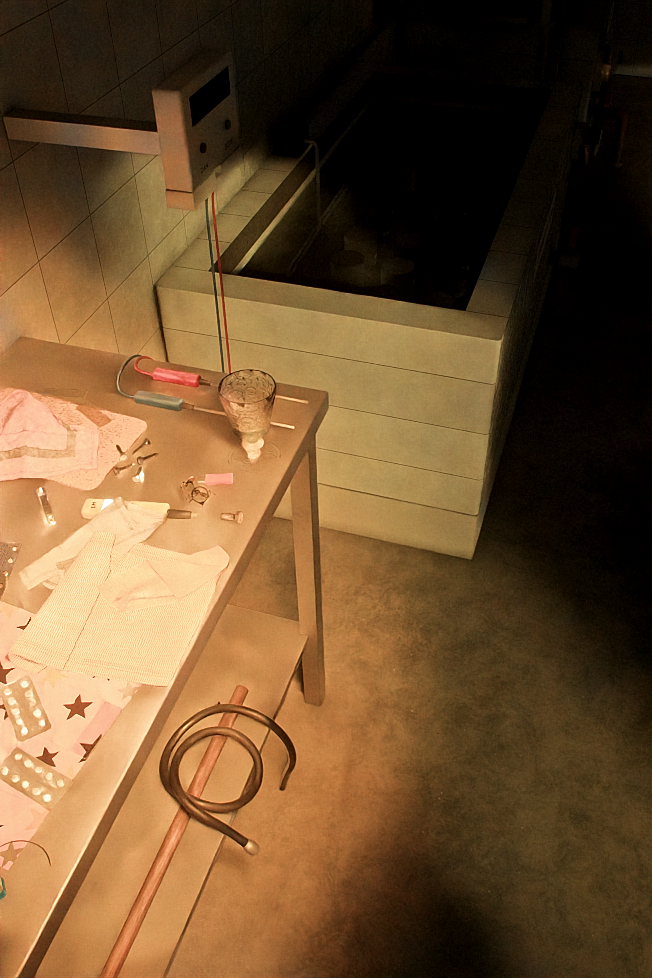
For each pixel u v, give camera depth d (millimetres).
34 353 1660
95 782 1026
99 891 1555
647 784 1973
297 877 1838
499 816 1927
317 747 2059
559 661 2220
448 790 1975
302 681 2192
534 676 2190
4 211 1581
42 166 1659
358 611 2348
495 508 2617
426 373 2098
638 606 2341
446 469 2277
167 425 1498
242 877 1840
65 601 1204
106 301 1985
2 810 1001
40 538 1313
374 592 2394
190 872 1579
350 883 1827
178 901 1541
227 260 2326
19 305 1682
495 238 2320
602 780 1983
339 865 1856
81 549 1292
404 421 2215
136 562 1266
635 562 2454
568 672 2196
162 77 2013
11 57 1509
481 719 2105
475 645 2261
